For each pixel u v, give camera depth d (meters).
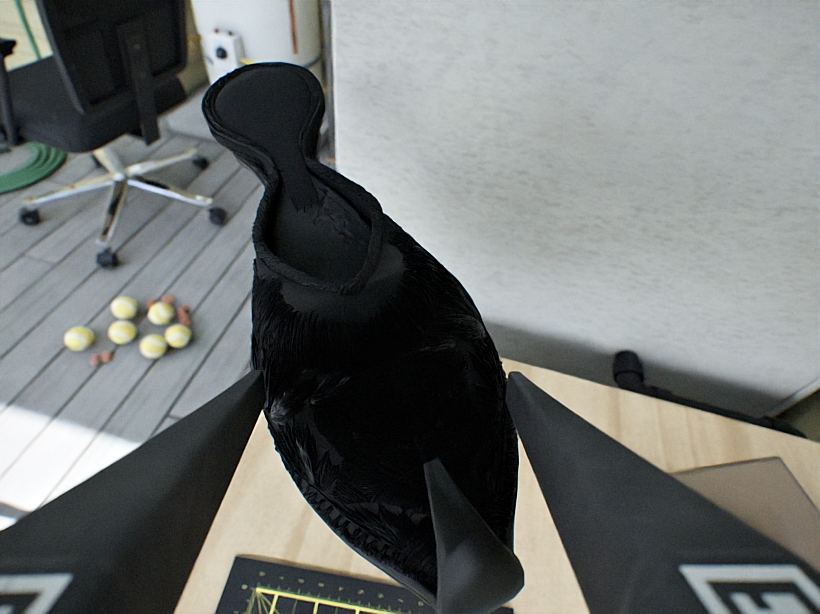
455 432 0.134
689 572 0.064
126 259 1.606
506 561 0.109
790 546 0.318
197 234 1.725
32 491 1.088
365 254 0.192
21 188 1.804
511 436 0.142
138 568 0.069
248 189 1.938
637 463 0.090
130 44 1.243
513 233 0.421
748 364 0.465
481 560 0.108
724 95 0.299
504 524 0.127
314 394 0.132
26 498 1.077
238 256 1.669
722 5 0.267
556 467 0.099
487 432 0.137
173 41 1.413
